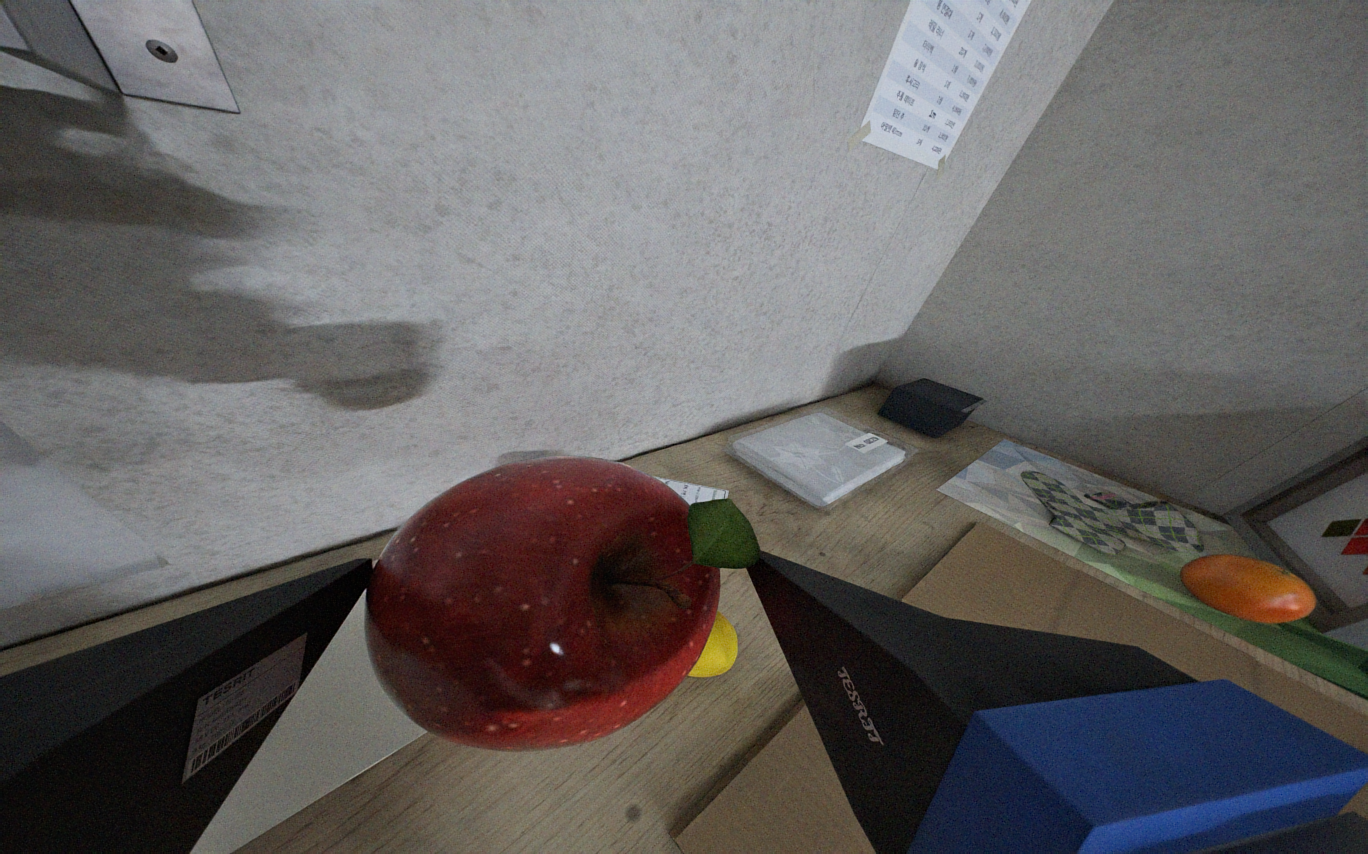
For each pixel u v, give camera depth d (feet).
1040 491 1.928
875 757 0.186
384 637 0.231
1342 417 1.672
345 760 0.762
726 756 0.848
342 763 0.758
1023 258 2.204
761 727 0.904
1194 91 1.653
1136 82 1.746
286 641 0.205
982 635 0.202
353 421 0.999
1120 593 1.385
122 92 0.537
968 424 2.552
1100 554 1.584
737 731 0.891
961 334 2.535
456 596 0.223
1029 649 0.190
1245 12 1.518
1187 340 1.894
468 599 0.222
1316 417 1.717
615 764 0.812
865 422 2.383
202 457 0.864
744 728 0.898
